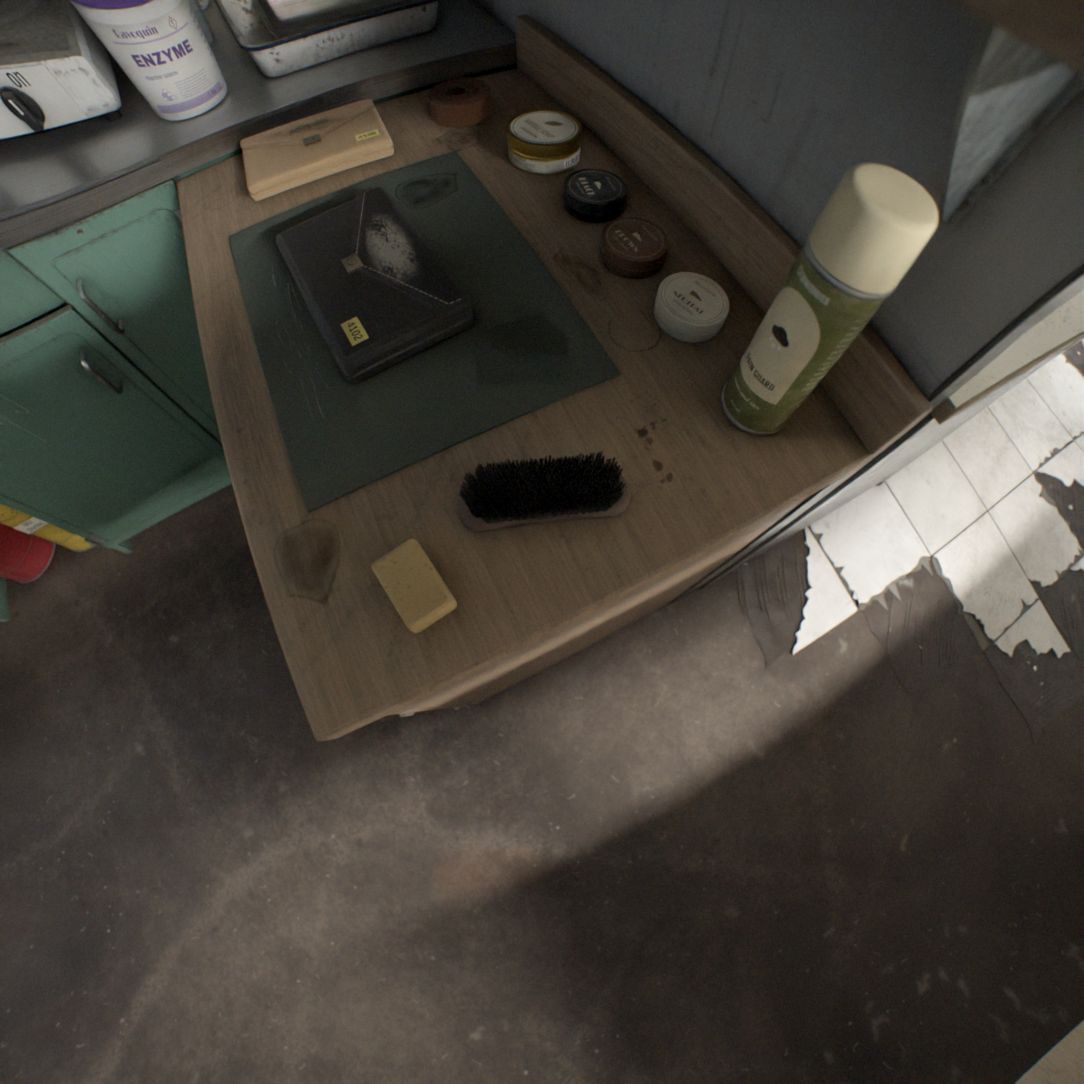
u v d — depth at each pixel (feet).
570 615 1.272
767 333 1.142
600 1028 3.056
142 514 3.759
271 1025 3.002
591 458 1.408
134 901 3.243
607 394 1.476
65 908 3.204
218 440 3.595
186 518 4.314
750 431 1.430
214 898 3.292
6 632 3.912
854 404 1.402
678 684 3.922
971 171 0.761
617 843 3.535
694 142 1.534
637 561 1.317
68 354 2.273
